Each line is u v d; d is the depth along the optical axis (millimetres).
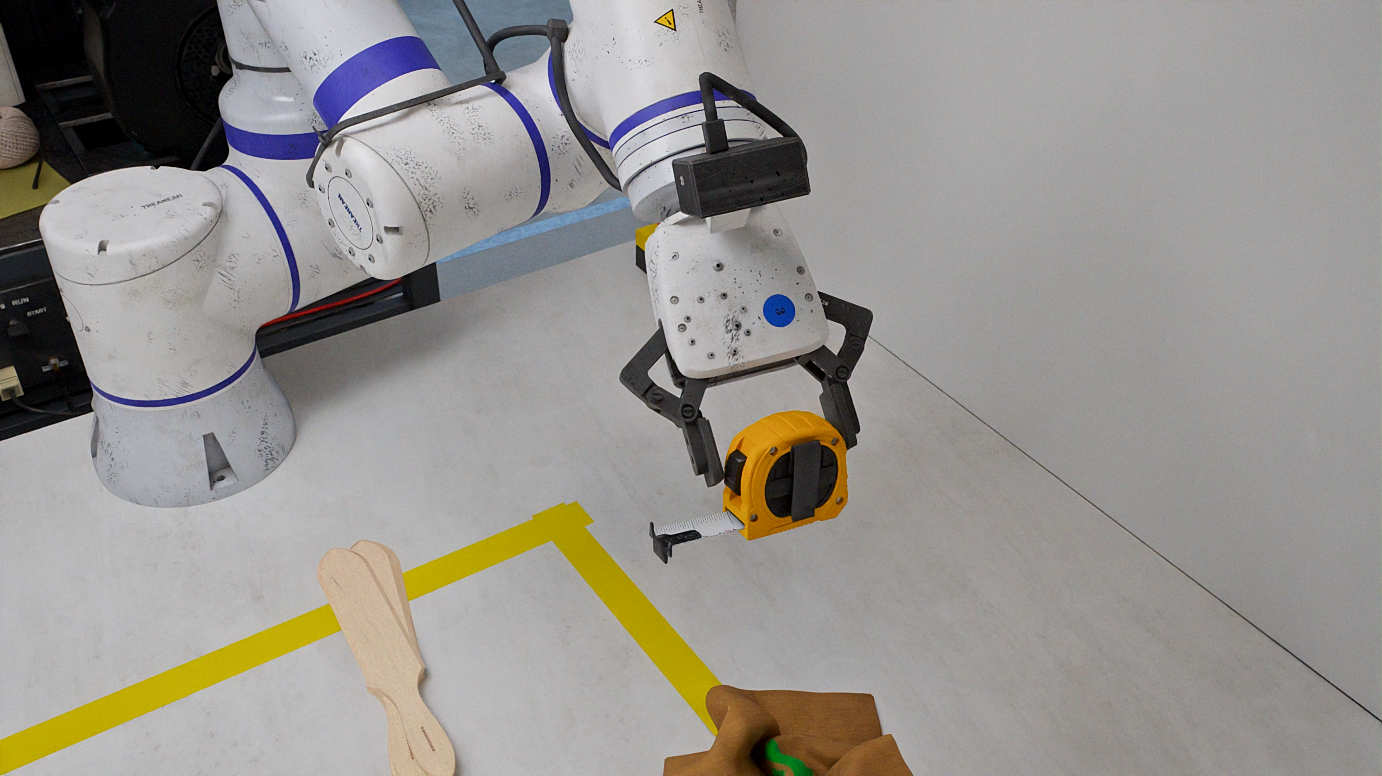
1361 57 899
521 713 1056
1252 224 1018
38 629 1115
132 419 1203
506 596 1160
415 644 1103
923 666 1106
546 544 1215
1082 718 1066
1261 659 1122
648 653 1110
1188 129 1039
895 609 1159
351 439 1331
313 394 1391
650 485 1285
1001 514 1263
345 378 1415
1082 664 1112
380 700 1058
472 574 1181
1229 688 1095
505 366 1440
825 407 802
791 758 961
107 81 1760
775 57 1481
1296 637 1117
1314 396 1022
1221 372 1092
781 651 1116
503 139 829
